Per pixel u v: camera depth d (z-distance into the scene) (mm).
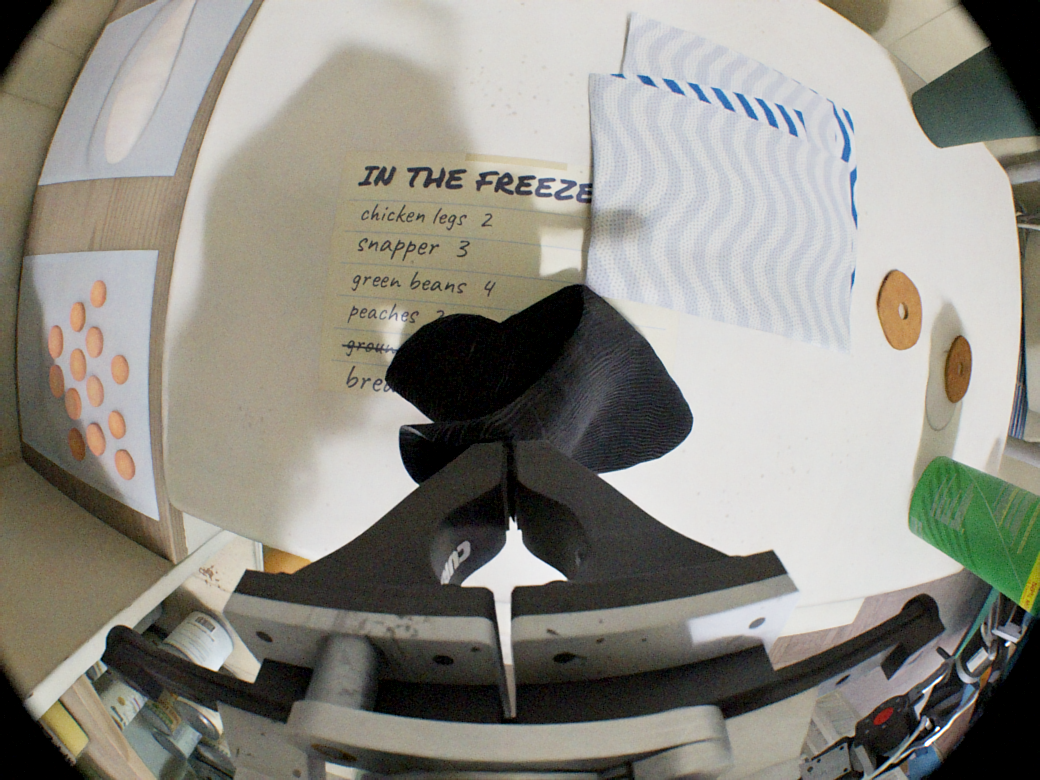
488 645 50
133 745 315
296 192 197
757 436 210
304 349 206
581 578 71
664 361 205
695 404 208
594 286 194
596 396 175
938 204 190
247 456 214
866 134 187
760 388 207
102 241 228
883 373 205
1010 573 89
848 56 179
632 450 205
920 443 211
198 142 220
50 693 74
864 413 208
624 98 186
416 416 210
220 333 206
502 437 128
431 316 204
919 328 197
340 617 53
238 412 211
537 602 56
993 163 177
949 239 192
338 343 206
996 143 207
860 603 245
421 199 197
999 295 195
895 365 205
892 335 198
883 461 212
